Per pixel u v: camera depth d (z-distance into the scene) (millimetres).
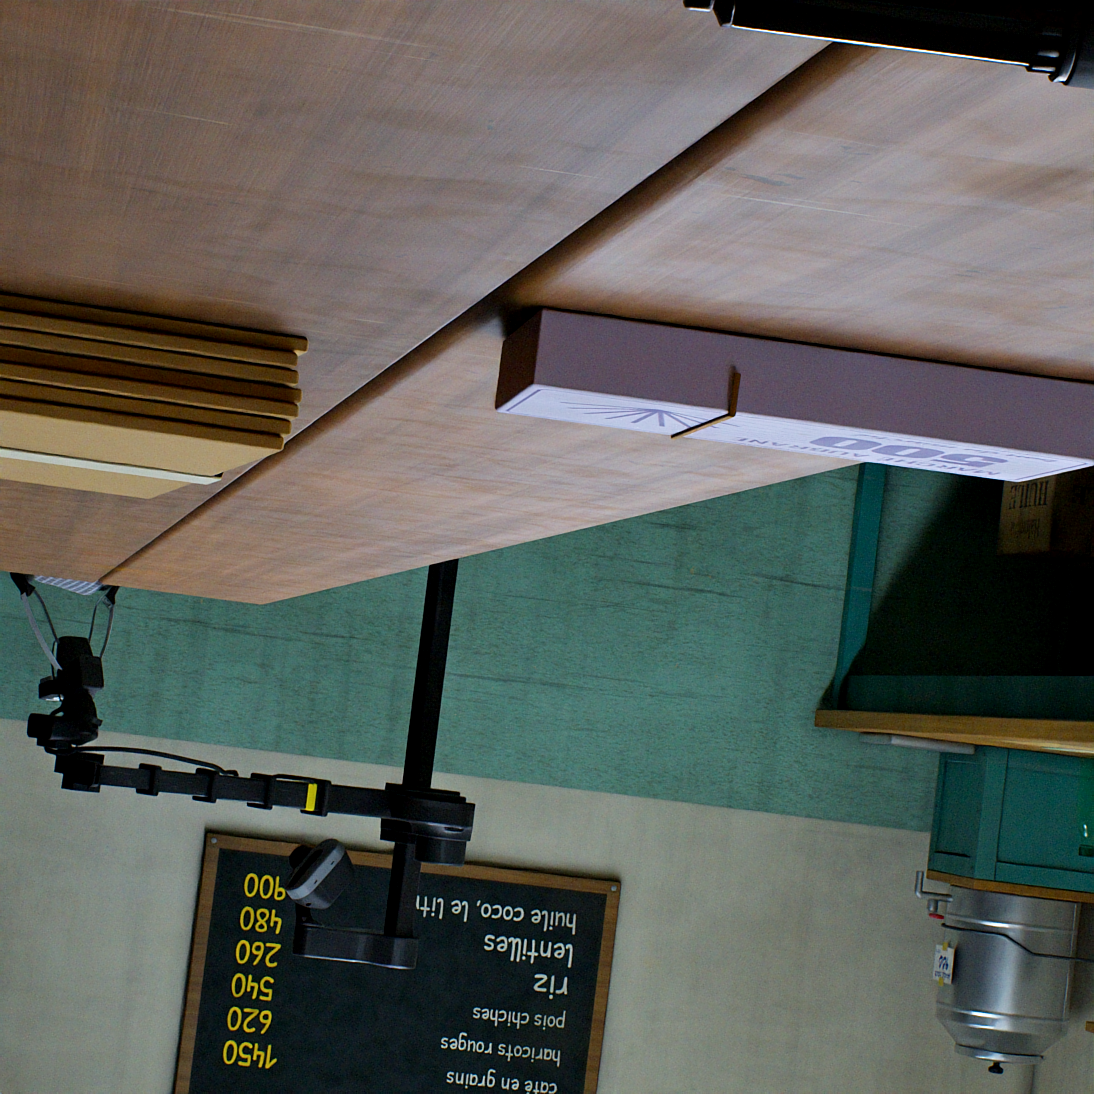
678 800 7170
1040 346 676
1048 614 7310
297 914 5392
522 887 7090
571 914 7102
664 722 7174
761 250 597
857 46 429
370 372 890
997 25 368
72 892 6977
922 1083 7218
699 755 7181
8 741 6974
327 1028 7015
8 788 6969
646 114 486
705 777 7181
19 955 6955
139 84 512
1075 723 5502
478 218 603
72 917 6975
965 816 6894
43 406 810
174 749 7023
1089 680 5593
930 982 7232
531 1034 7076
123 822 7000
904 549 7271
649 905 7152
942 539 7284
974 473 778
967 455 739
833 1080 7190
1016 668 7293
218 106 523
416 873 5414
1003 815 6786
